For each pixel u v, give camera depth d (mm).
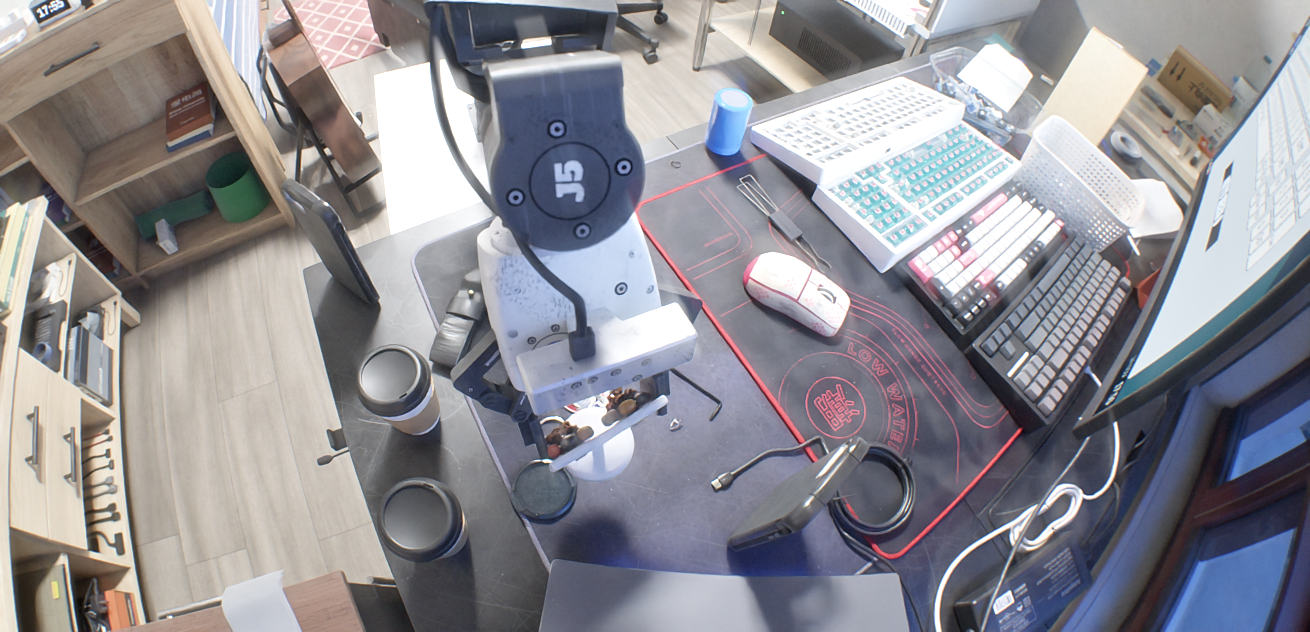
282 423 1216
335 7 2586
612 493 450
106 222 1306
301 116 1446
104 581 791
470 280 584
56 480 719
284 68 1225
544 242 204
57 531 651
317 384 1287
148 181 1471
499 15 221
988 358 477
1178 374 184
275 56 1232
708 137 705
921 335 528
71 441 794
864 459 447
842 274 586
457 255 622
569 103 184
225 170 1560
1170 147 778
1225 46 931
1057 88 682
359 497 1107
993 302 528
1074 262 540
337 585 426
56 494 700
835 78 1669
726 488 446
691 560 407
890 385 494
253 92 1579
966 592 352
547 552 417
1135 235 604
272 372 1306
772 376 511
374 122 1942
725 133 675
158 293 1464
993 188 630
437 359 525
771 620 334
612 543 421
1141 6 1238
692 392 509
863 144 665
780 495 381
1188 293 241
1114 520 341
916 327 535
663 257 613
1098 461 403
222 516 1052
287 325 1398
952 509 407
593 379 254
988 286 547
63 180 1110
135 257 1436
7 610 427
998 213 604
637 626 337
